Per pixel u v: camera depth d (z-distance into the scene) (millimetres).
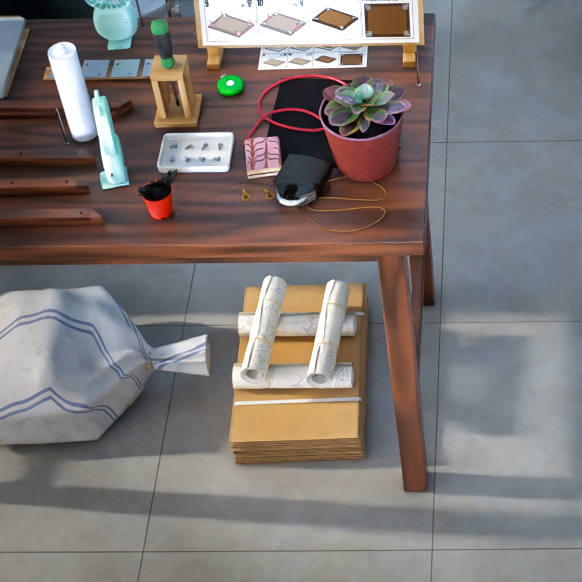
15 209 2720
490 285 3684
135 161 2828
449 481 3302
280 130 2878
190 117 2887
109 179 2744
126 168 2811
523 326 3595
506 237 3791
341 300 3400
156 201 2683
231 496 3283
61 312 3365
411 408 3072
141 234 2701
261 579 3143
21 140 2872
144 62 3020
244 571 3157
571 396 3453
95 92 2673
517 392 3463
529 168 3955
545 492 3279
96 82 2981
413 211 2730
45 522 3243
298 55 3026
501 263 3732
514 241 3781
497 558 3170
